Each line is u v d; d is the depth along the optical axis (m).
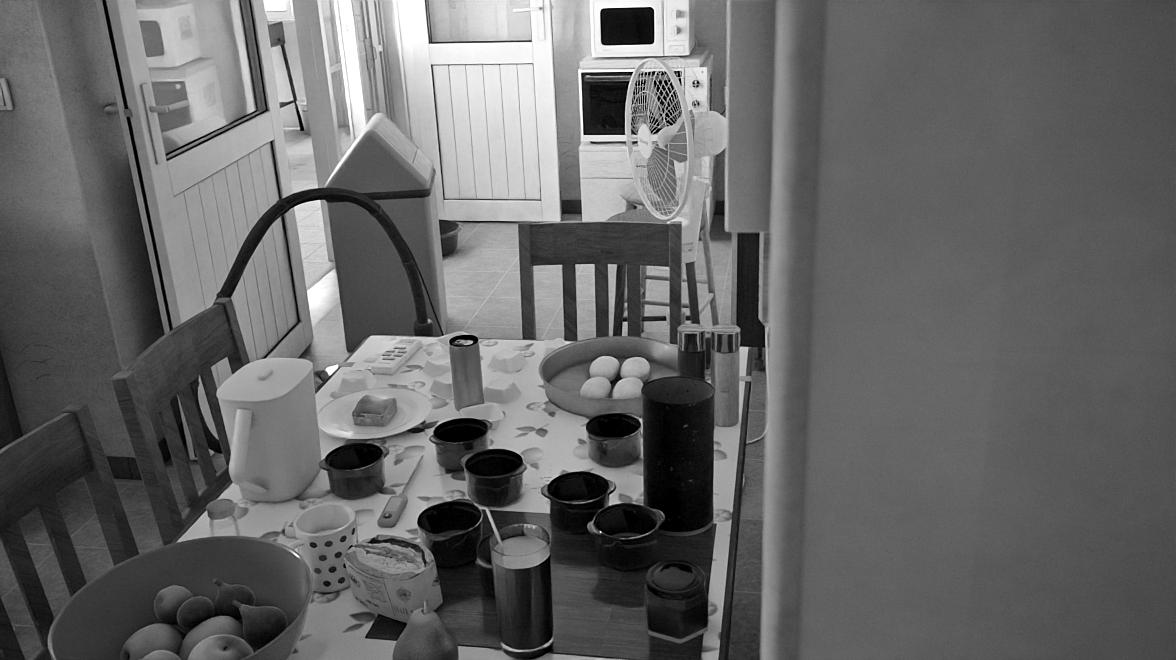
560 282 4.805
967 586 0.278
